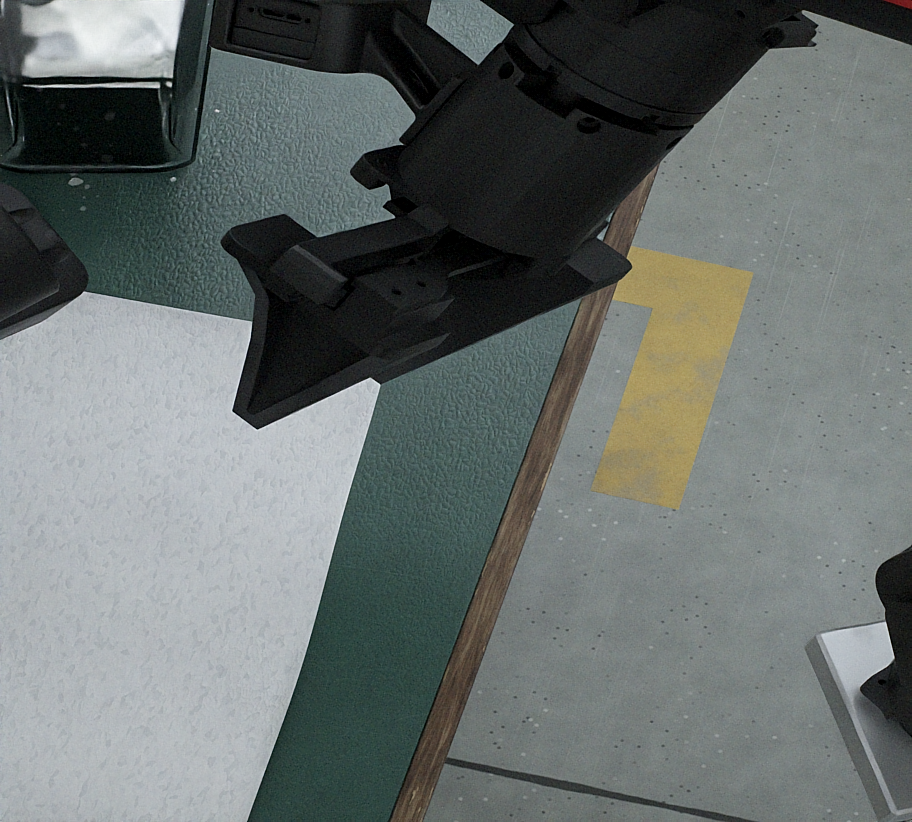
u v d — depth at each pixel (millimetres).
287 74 908
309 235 649
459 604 796
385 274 622
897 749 763
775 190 1809
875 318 1756
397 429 829
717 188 1805
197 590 787
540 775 1539
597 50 604
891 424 1708
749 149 1828
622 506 1651
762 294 1757
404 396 837
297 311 661
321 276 598
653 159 635
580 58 607
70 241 858
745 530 1650
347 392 834
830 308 1756
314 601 790
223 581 790
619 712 1568
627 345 1721
